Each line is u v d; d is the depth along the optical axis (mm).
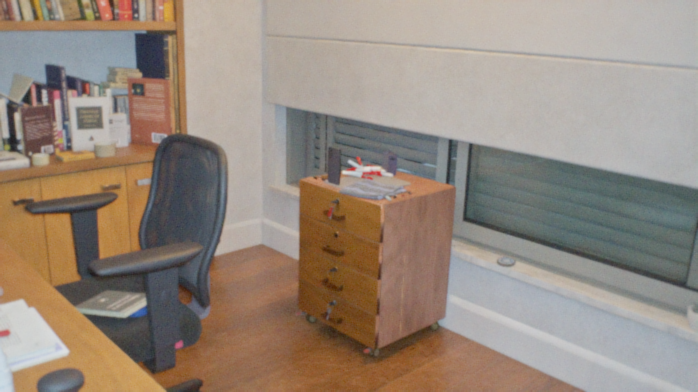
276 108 3451
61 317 1176
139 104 2719
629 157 2043
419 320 2605
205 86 3259
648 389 2133
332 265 2549
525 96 2287
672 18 1872
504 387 2330
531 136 2296
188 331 1700
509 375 2411
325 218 2532
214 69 3273
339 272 2524
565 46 2141
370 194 2361
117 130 2699
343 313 2548
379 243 2333
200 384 2165
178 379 2317
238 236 3599
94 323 1679
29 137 2418
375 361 2487
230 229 3553
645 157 2004
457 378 2383
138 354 1614
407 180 2648
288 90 3288
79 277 2556
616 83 2033
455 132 2546
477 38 2394
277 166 3545
